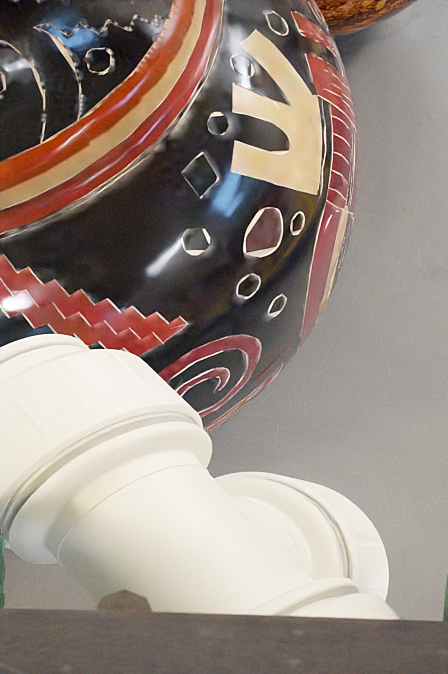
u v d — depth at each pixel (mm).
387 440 437
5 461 136
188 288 276
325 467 433
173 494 135
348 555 149
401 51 527
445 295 466
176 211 268
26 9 234
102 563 133
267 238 288
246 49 284
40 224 256
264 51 288
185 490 136
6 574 418
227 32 282
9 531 139
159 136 265
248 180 279
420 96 515
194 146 270
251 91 281
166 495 135
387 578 159
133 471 136
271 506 151
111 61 250
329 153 306
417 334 458
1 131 241
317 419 442
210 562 129
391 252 477
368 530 158
